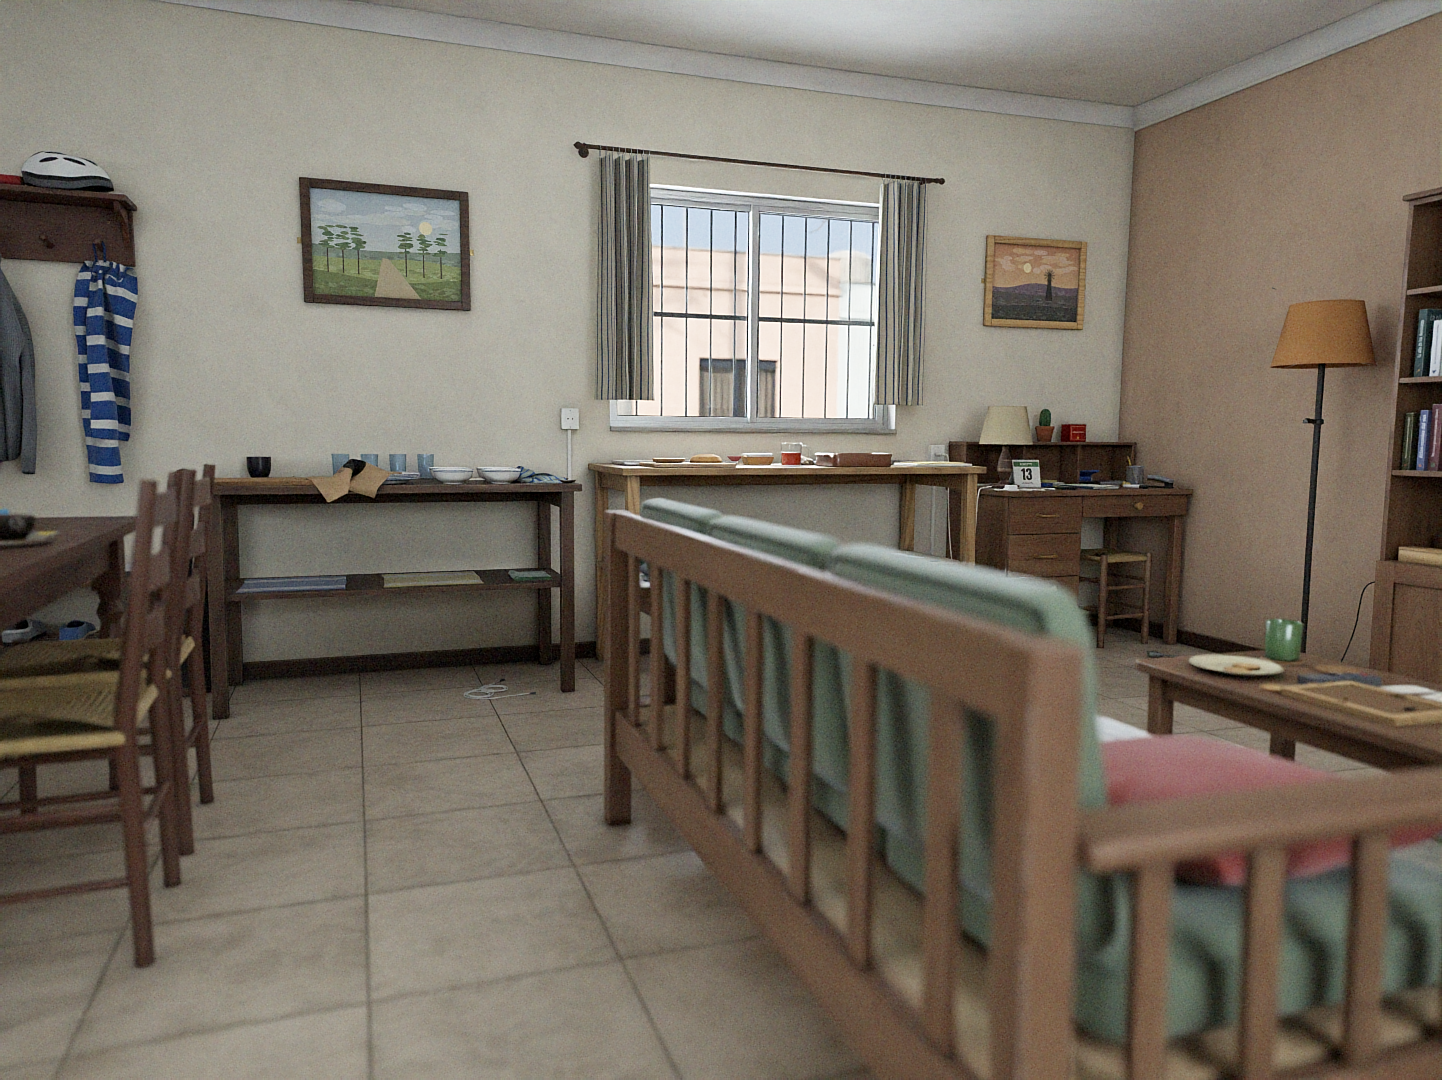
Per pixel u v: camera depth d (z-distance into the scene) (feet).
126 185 12.750
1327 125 14.077
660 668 7.479
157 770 7.462
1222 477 15.806
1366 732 6.790
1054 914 3.302
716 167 15.119
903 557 4.513
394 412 13.988
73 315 12.462
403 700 12.725
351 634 14.079
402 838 8.449
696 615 7.143
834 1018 4.721
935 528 16.892
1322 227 14.157
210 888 7.545
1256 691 7.733
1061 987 3.337
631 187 14.386
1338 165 13.931
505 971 6.395
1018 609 3.669
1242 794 3.742
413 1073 5.402
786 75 15.278
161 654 7.396
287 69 13.195
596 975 6.353
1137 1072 3.557
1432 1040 4.087
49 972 6.419
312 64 13.281
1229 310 15.624
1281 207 14.754
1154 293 17.040
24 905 7.307
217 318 13.197
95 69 12.545
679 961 6.525
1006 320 16.866
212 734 11.297
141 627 6.292
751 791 5.710
